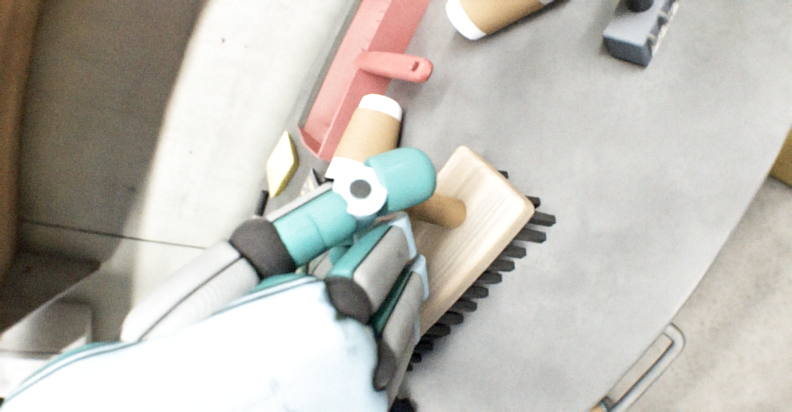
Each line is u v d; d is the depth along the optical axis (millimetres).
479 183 190
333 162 312
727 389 577
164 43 405
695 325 677
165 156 493
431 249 206
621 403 224
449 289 193
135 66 396
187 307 66
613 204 187
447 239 199
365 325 88
